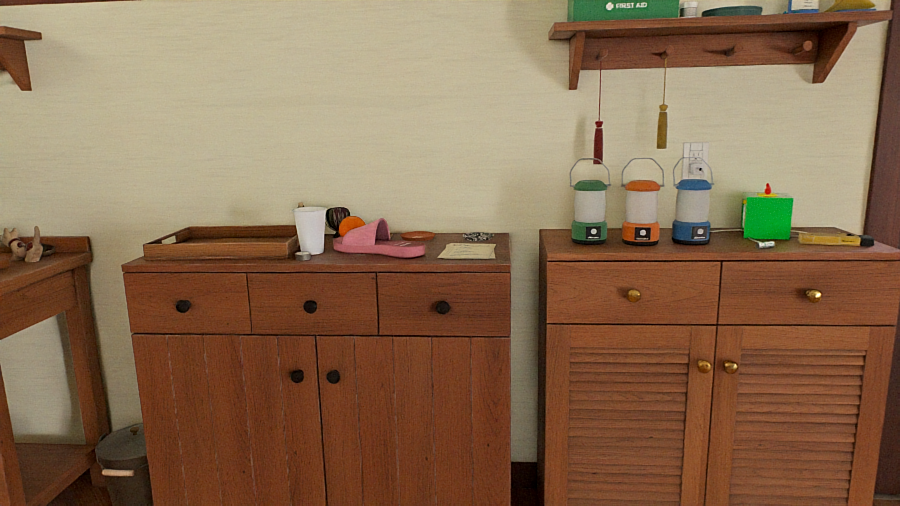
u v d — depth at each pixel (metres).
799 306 1.562
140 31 1.900
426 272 1.559
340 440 1.671
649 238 1.628
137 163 1.988
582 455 1.710
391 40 1.841
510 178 1.896
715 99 1.797
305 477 1.704
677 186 1.644
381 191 1.939
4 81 1.970
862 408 1.603
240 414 1.681
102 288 2.091
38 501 1.848
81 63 1.936
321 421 1.676
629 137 1.840
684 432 1.663
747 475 1.672
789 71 1.764
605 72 1.808
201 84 1.917
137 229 2.036
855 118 1.775
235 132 1.940
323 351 1.621
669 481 1.695
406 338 1.594
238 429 1.691
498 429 1.625
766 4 1.733
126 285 1.631
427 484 1.676
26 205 2.052
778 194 1.722
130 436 1.967
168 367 1.670
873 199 1.799
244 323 1.624
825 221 1.842
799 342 1.582
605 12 1.606
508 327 1.564
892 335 1.557
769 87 1.778
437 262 1.561
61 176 2.020
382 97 1.878
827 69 1.699
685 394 1.647
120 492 1.917
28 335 2.152
